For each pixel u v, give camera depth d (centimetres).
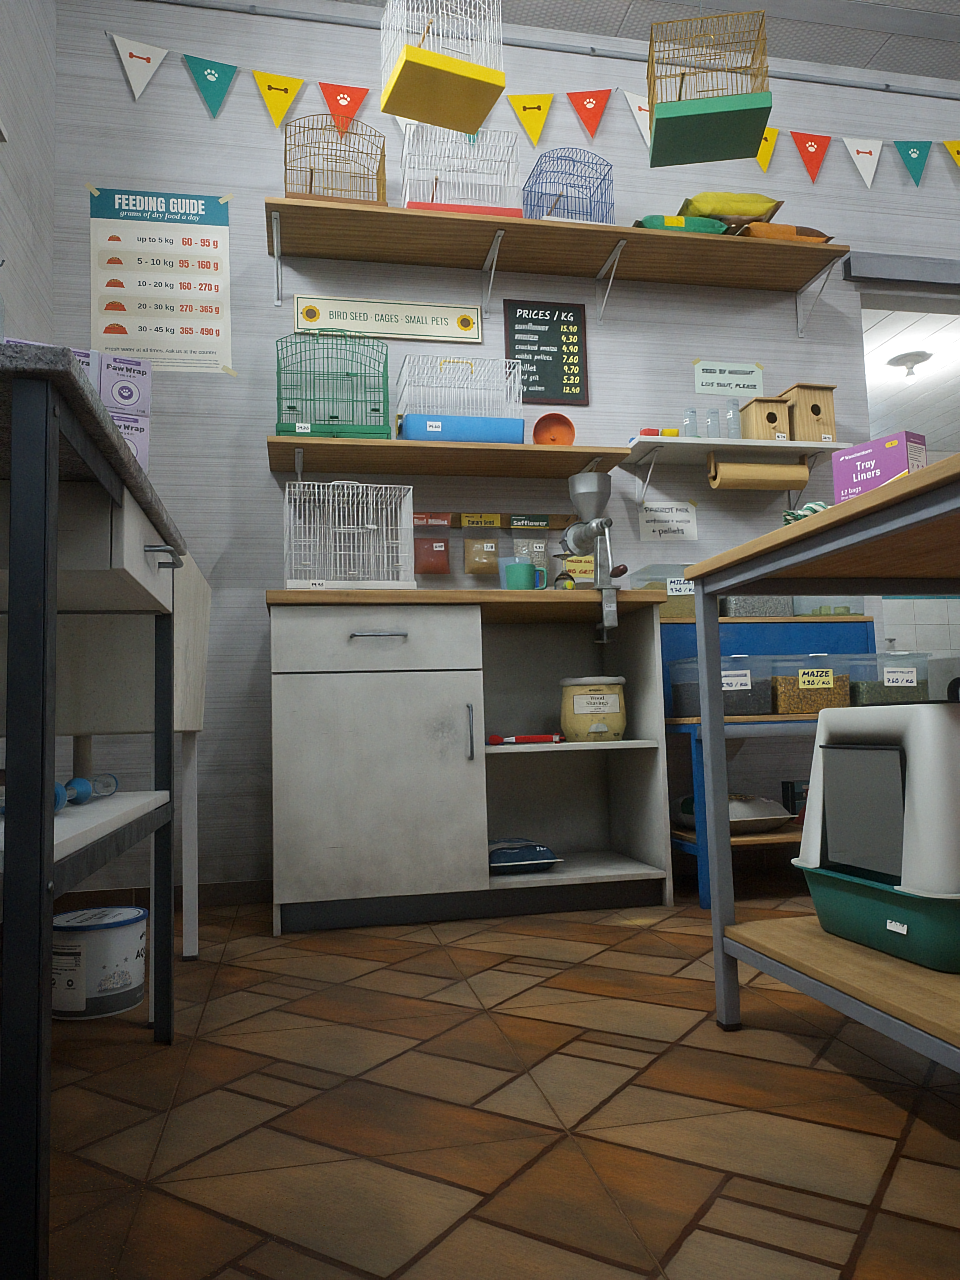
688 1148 108.3
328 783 231.8
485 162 311.1
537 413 306.0
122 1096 129.3
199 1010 168.5
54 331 277.6
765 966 136.2
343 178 300.5
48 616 78.9
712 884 152.3
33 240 258.4
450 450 270.1
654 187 323.0
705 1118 116.3
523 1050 142.6
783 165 334.4
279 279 292.4
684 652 277.9
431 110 247.1
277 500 286.0
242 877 273.0
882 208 341.1
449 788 237.8
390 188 303.4
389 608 239.2
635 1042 144.7
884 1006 109.0
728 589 150.3
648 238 289.8
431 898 240.0
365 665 236.5
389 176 303.7
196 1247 90.6
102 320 280.5
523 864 252.1
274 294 291.6
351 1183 102.4
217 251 289.6
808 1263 84.8
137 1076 136.7
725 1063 134.7
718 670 154.3
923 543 130.8
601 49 322.0
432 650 240.4
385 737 235.8
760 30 249.0
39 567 78.7
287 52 300.9
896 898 124.3
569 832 292.1
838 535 116.6
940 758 120.9
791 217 332.9
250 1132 116.3
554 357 307.8
